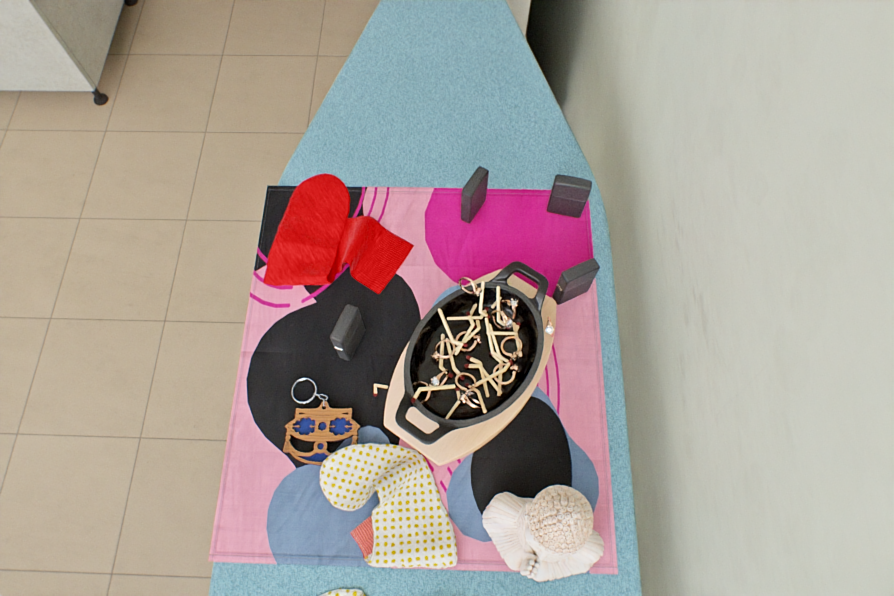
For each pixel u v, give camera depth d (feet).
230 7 6.540
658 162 2.179
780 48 1.369
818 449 1.196
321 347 2.023
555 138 2.342
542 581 1.740
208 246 5.406
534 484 1.843
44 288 5.271
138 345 5.054
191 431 4.769
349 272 2.129
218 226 5.484
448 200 2.236
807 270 1.248
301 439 1.896
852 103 1.116
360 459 1.848
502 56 2.506
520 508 1.665
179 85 6.129
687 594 1.825
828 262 1.179
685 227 1.914
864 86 1.084
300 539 1.792
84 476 4.645
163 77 6.174
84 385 4.926
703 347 1.758
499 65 2.488
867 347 1.062
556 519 1.411
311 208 2.221
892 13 1.018
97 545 4.450
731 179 1.601
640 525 2.287
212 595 1.740
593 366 1.984
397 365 1.932
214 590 1.743
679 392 1.935
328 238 2.161
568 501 1.436
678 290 1.963
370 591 1.737
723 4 1.666
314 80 6.125
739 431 1.526
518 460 1.871
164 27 6.442
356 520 1.810
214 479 4.623
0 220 5.545
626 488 1.836
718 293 1.667
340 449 1.846
